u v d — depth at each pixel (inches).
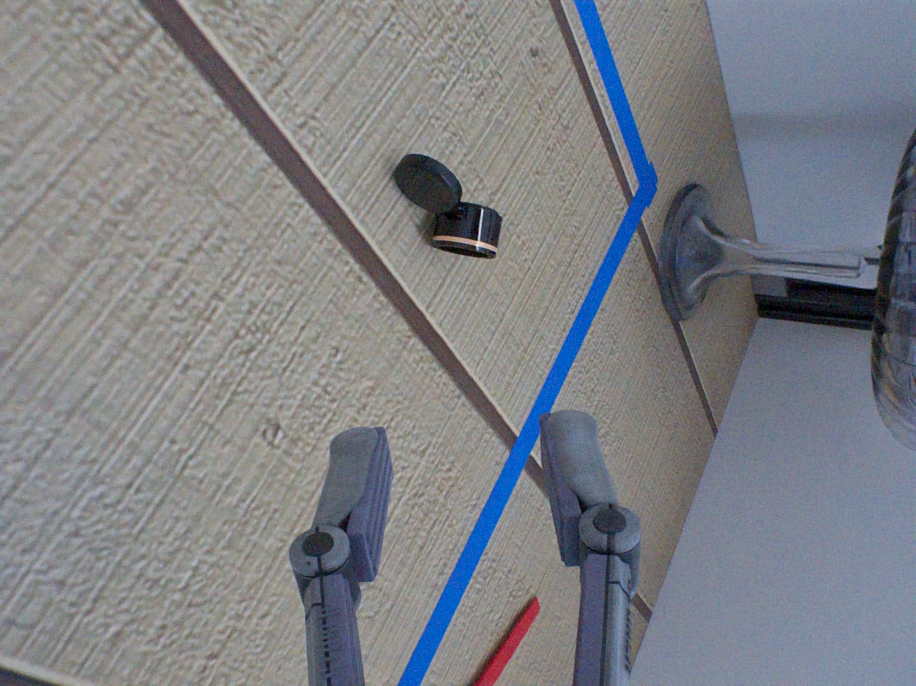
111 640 9.38
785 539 25.38
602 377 19.86
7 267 7.78
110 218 8.61
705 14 22.04
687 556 26.55
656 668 24.72
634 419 22.05
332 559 5.29
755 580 25.01
